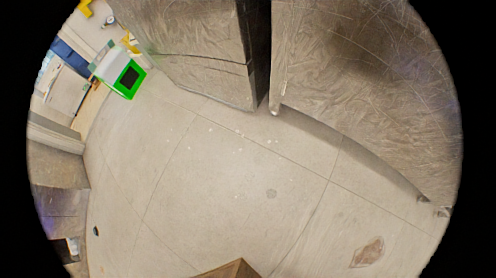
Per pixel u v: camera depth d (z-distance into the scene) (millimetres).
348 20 77
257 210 397
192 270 348
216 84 375
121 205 467
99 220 459
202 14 140
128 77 578
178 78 461
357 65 124
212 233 391
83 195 475
